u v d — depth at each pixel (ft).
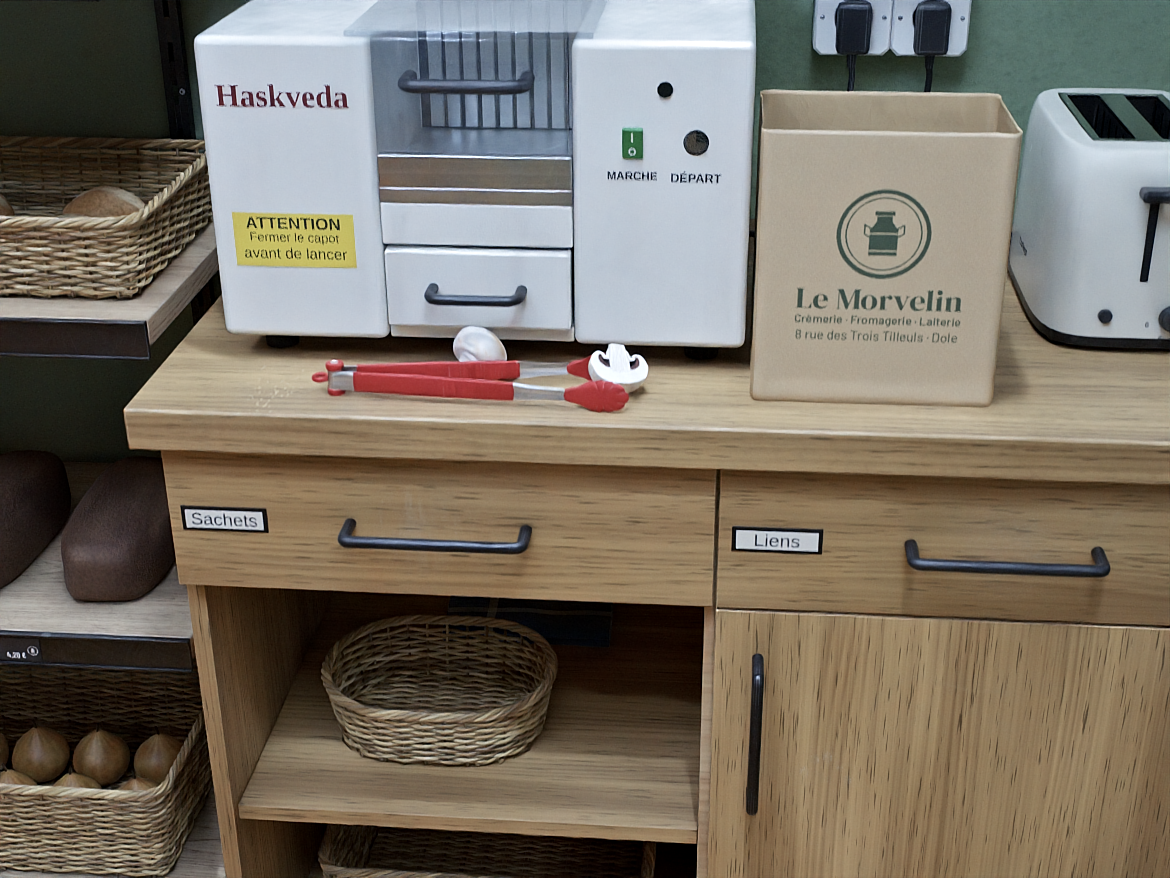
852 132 4.179
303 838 6.217
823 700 4.802
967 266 4.308
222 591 5.094
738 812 5.014
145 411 4.516
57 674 6.804
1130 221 4.655
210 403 4.550
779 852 5.067
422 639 5.934
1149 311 4.759
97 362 6.571
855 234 4.298
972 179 4.204
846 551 4.573
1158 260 4.693
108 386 6.615
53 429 6.729
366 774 5.472
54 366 6.598
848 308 4.391
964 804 4.920
